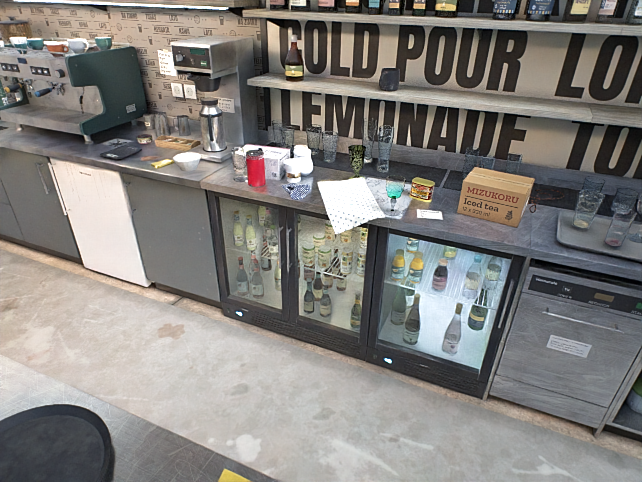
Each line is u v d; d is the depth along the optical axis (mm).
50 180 2680
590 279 1637
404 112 2276
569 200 1984
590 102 1928
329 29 2231
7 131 2782
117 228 2638
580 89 1920
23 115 2643
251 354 2370
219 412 2051
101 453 906
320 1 2013
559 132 2032
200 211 2287
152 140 2662
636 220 1831
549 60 1916
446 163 2300
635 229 1754
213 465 891
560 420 2039
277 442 1922
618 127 1930
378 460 1855
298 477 1788
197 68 2129
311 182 2139
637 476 1808
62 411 985
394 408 2082
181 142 2515
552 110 1805
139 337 2472
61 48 2422
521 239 1688
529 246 1644
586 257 1583
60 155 2467
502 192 1733
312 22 2248
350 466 1831
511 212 1749
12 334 2481
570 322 1746
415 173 2249
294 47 2349
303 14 2012
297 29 2296
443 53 2072
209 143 2374
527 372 1940
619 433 1969
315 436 1949
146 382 2198
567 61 1891
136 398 2114
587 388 1856
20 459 891
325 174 2229
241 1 2170
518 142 2123
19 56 2449
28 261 3117
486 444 1925
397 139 2360
